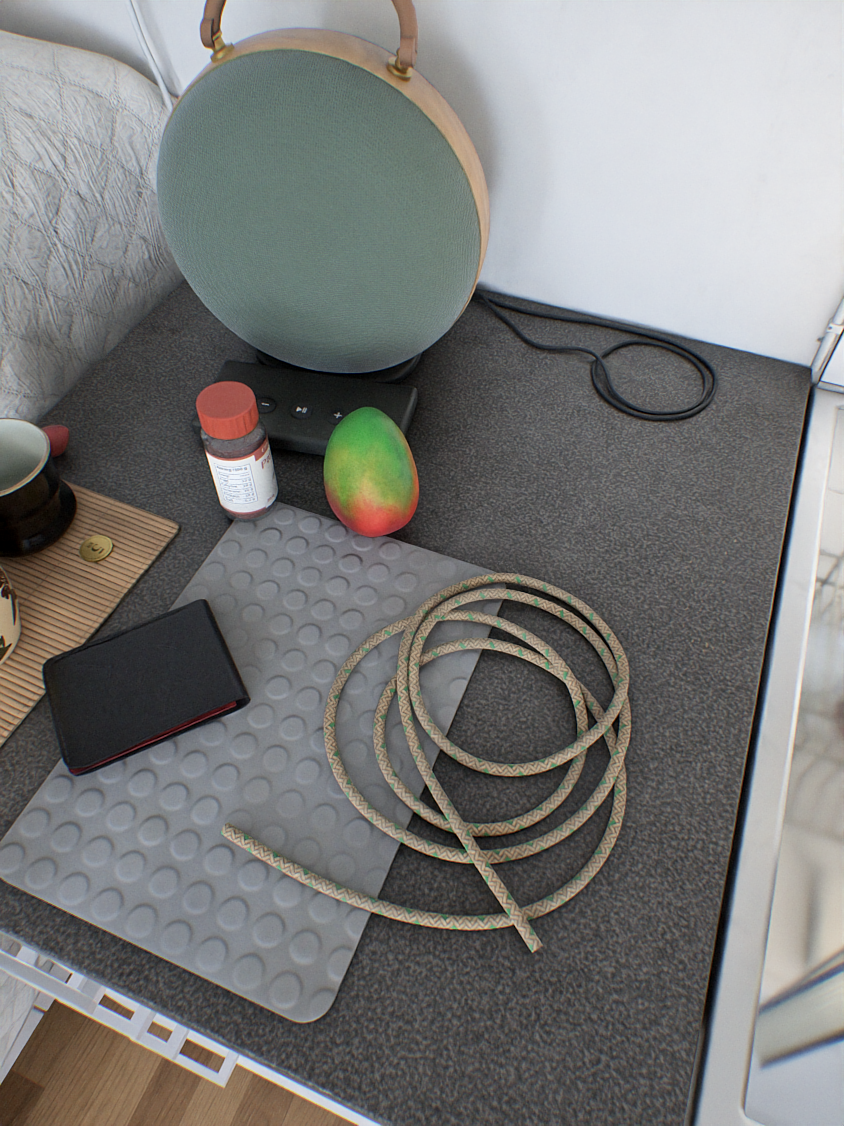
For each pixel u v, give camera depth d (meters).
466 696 0.511
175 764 0.477
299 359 0.656
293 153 0.518
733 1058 0.403
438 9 0.618
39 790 0.467
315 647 0.527
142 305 0.805
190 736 0.488
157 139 0.745
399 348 0.630
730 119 0.597
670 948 0.421
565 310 0.764
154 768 0.476
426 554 0.576
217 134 0.527
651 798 0.471
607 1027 0.399
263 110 0.511
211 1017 0.400
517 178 0.692
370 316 0.596
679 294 0.714
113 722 0.479
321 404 0.649
